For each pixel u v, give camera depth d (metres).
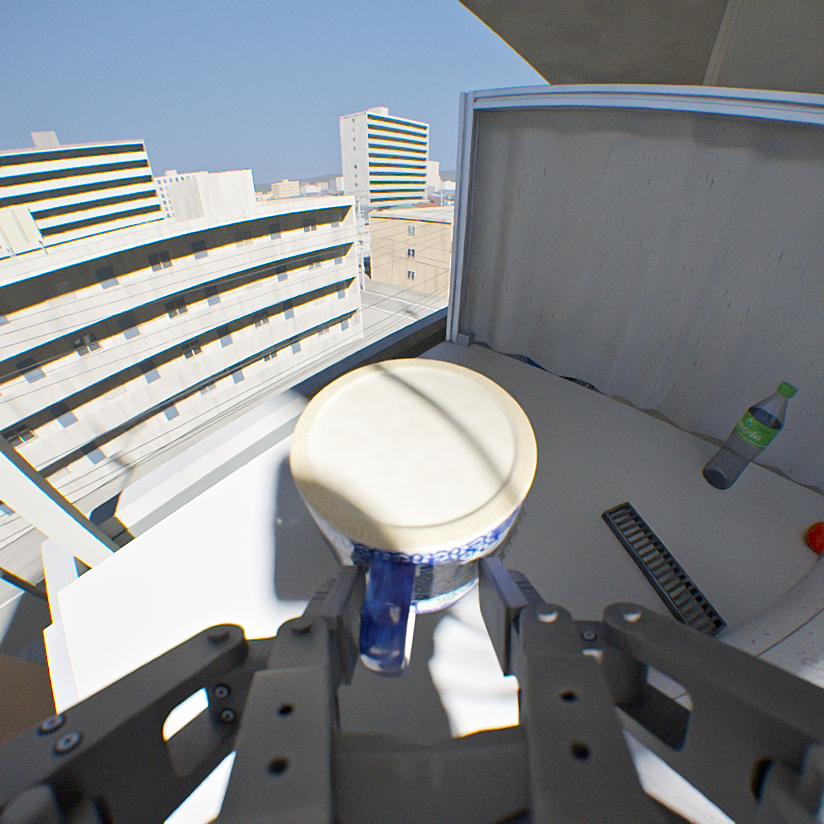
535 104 0.498
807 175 0.329
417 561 0.089
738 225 0.436
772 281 0.428
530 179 0.632
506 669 0.070
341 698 0.298
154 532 0.446
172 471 1.236
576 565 0.429
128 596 0.359
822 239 0.355
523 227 0.706
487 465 0.106
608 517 0.476
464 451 0.110
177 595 0.372
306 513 0.501
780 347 0.475
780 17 0.277
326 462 0.106
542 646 0.053
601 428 0.673
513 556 0.447
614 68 1.908
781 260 0.405
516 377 0.829
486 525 0.089
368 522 0.090
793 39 0.282
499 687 0.309
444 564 0.094
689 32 1.233
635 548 0.428
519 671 0.062
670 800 0.067
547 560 0.439
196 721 0.050
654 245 0.543
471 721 0.281
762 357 0.504
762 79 0.332
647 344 0.667
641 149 0.472
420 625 0.371
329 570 0.427
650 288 0.593
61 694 0.252
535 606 0.068
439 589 0.115
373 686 0.311
